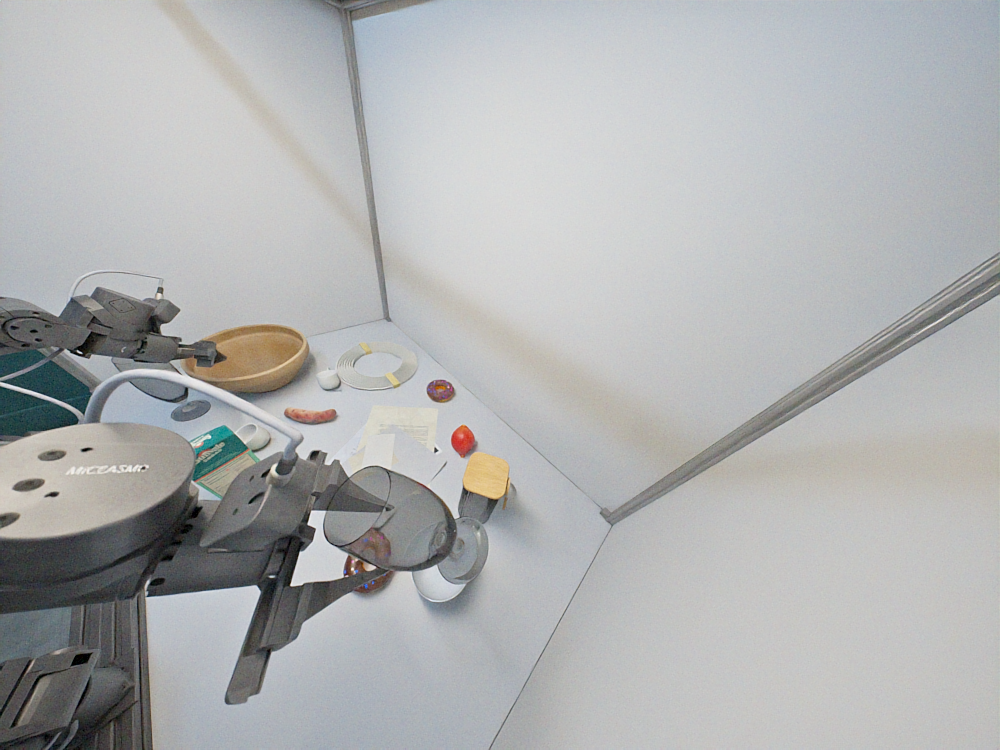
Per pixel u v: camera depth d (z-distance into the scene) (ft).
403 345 3.452
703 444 1.391
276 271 2.638
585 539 1.967
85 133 1.582
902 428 0.630
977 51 0.605
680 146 1.010
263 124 2.032
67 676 0.882
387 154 2.340
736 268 1.034
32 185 1.564
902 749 0.329
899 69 0.673
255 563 0.562
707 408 1.308
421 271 2.716
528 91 1.315
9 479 0.332
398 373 2.936
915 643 0.380
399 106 1.997
